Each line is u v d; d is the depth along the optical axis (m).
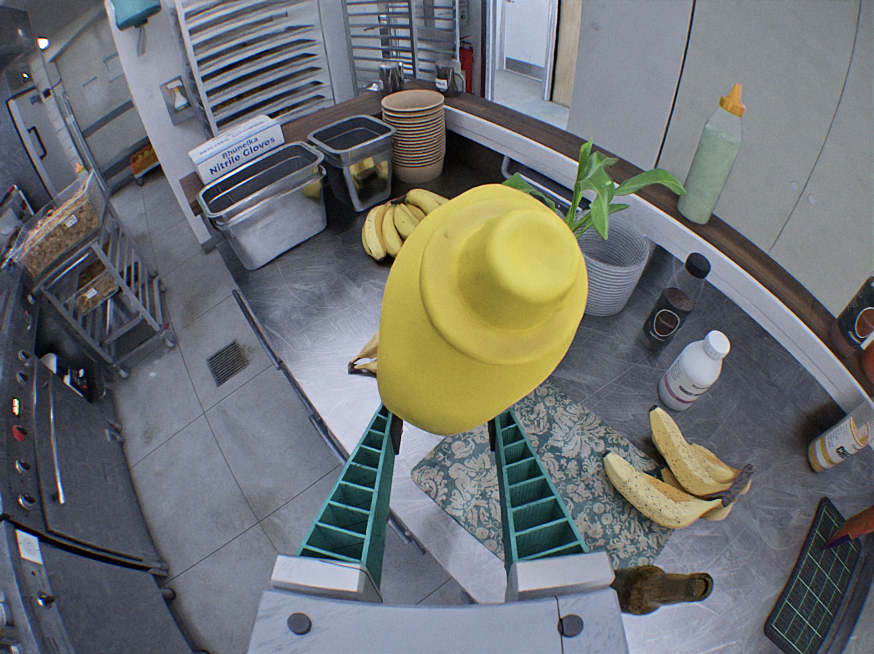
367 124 0.818
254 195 0.628
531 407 0.563
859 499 0.354
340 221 0.851
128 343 1.799
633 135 1.363
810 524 0.370
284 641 0.064
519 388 0.107
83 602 0.494
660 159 1.327
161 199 2.769
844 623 0.200
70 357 1.342
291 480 1.369
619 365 0.601
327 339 0.656
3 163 0.930
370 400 0.585
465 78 2.440
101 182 2.850
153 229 2.482
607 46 1.165
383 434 0.152
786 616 0.282
